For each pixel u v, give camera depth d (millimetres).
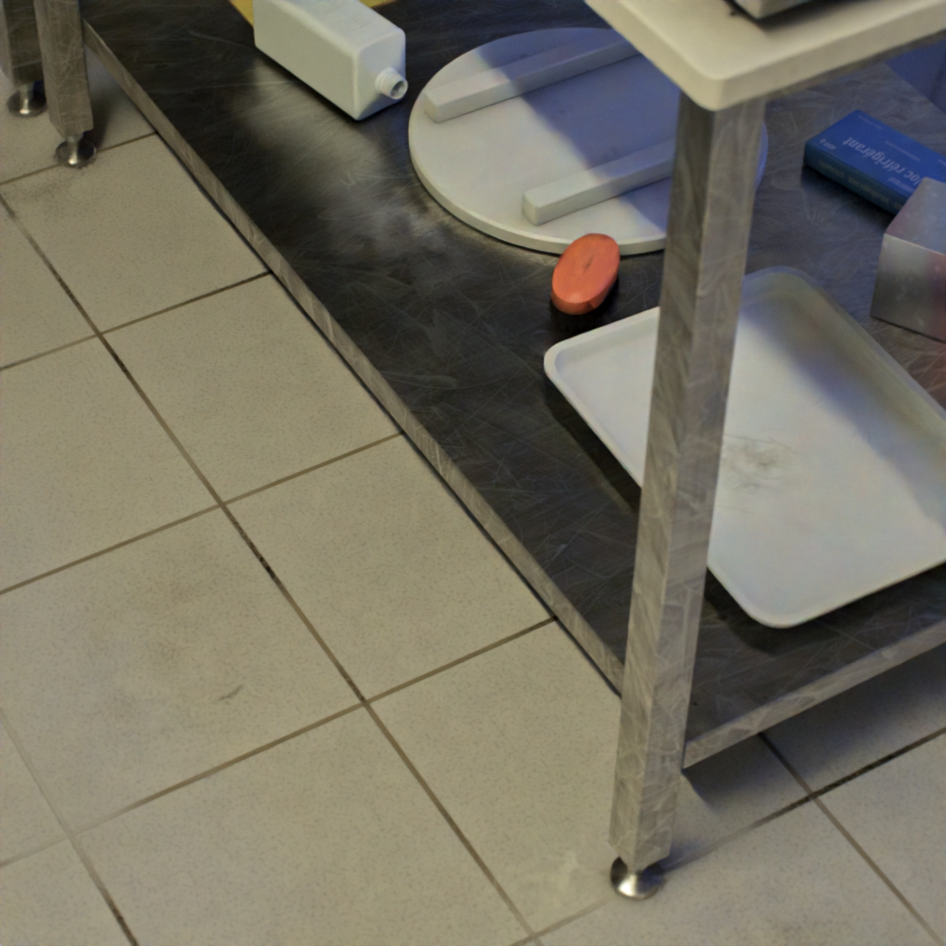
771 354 2243
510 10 2657
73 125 2722
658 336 1610
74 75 2678
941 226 2228
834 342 2256
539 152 2436
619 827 1991
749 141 1472
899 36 1436
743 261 1546
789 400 2197
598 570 2045
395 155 2461
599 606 2015
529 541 2068
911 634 1998
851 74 2579
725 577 2007
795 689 1953
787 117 2521
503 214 2362
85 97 2706
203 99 2526
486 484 2117
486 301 2297
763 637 1993
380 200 2407
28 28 2751
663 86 2523
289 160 2452
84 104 2711
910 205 2250
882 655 1993
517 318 2280
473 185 2395
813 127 2509
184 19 2633
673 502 1682
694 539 1726
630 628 1824
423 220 2385
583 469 2133
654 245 2348
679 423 1629
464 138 2451
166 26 2623
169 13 2641
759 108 1457
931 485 2120
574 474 2128
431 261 2339
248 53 2588
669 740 1893
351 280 2316
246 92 2536
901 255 2225
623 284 2319
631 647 1836
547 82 2515
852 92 2555
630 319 2244
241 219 2405
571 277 2258
